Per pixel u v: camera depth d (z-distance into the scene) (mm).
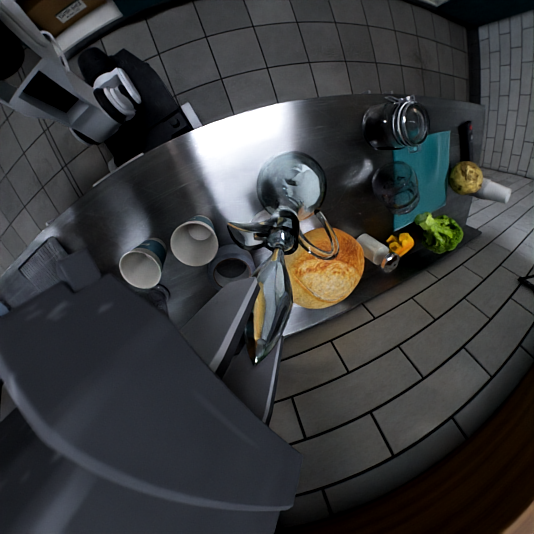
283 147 306
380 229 471
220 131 267
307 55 701
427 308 405
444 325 347
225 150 288
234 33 566
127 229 318
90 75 346
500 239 445
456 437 169
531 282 270
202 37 547
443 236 435
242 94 802
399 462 186
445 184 427
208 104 797
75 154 700
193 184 309
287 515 169
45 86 149
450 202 478
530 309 231
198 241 363
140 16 372
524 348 191
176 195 312
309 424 303
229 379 83
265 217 364
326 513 158
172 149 263
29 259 249
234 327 61
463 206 507
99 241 311
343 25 573
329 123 291
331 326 483
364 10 492
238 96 805
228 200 343
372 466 201
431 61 695
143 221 320
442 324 352
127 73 481
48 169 667
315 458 245
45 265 274
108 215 290
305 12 516
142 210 308
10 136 427
